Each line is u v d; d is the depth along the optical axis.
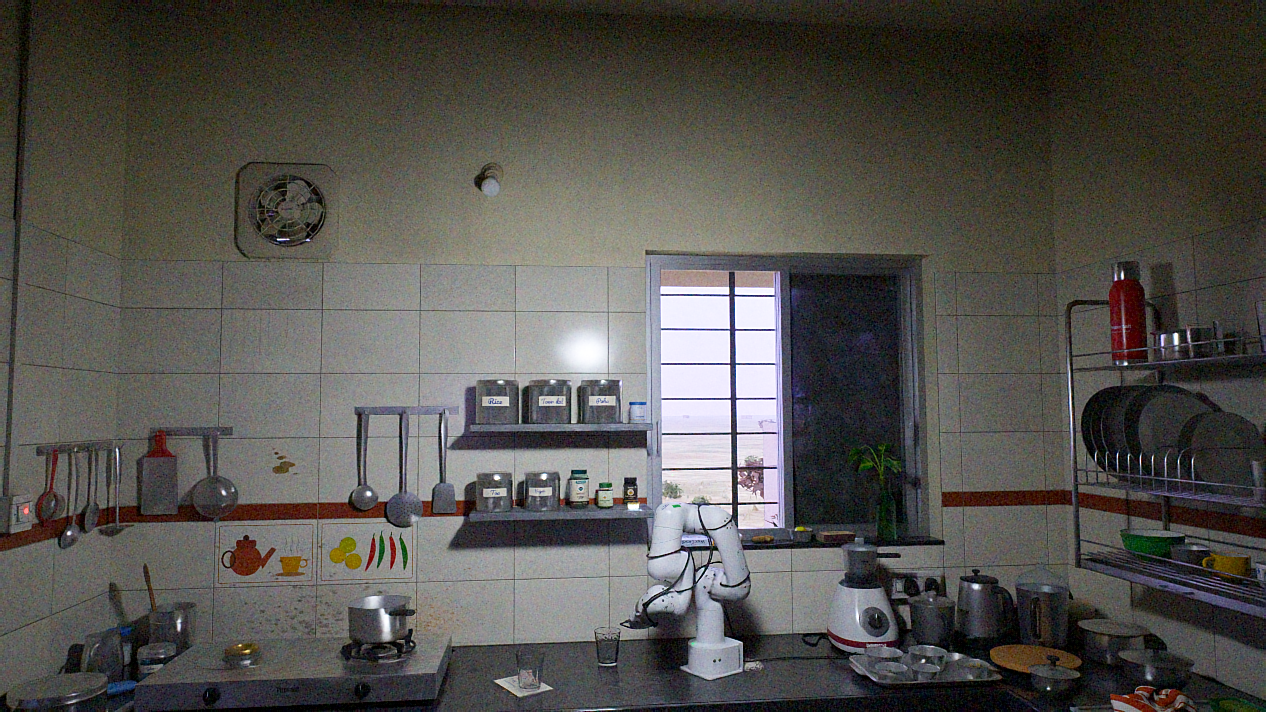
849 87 2.807
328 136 2.594
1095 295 2.634
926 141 2.825
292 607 2.477
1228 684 2.123
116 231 2.469
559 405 2.446
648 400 2.738
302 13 2.612
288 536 2.490
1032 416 2.792
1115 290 2.236
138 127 2.530
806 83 2.790
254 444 2.498
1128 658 2.112
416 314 2.580
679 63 2.743
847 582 2.489
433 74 2.646
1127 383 2.489
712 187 2.727
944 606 2.414
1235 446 1.972
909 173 2.810
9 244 1.959
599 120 2.698
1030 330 2.813
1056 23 2.816
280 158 2.573
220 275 2.521
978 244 2.821
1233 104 2.121
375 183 2.601
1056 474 2.787
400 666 2.058
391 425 2.548
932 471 2.802
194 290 2.509
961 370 2.774
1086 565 2.247
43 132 2.104
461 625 2.530
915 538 2.754
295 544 2.490
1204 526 2.200
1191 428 2.006
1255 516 2.044
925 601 2.447
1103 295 2.597
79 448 2.254
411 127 2.626
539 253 2.645
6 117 1.958
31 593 2.047
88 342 2.303
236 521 2.477
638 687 2.140
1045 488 2.781
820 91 2.794
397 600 2.261
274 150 2.572
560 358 2.622
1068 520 2.765
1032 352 2.808
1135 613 2.454
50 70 2.134
